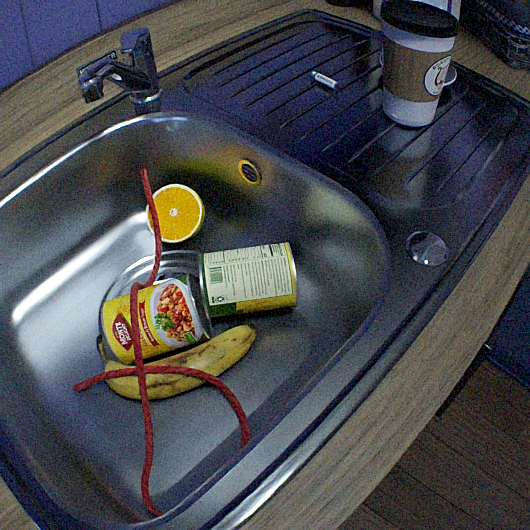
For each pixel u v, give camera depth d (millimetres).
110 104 594
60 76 569
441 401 330
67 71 573
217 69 647
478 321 371
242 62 657
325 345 533
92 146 554
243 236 630
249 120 561
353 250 495
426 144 524
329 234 521
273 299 520
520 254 413
